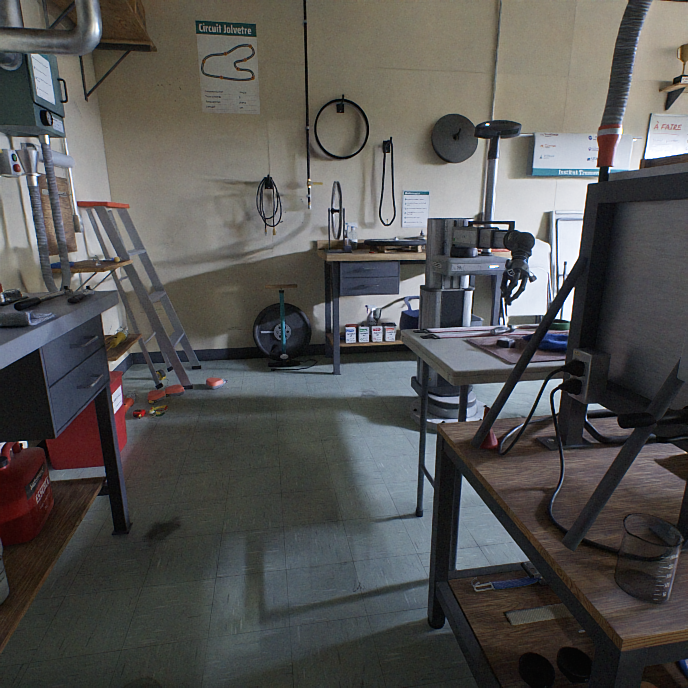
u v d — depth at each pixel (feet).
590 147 12.594
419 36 11.514
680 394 2.651
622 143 12.720
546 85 12.314
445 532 4.073
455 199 12.703
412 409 8.983
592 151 12.636
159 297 10.669
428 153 12.273
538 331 3.271
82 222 9.115
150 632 4.314
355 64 11.444
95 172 10.365
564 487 2.979
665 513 2.710
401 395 10.128
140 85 10.825
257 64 11.100
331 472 7.042
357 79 11.538
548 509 2.719
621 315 3.066
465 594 4.062
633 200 2.752
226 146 11.449
